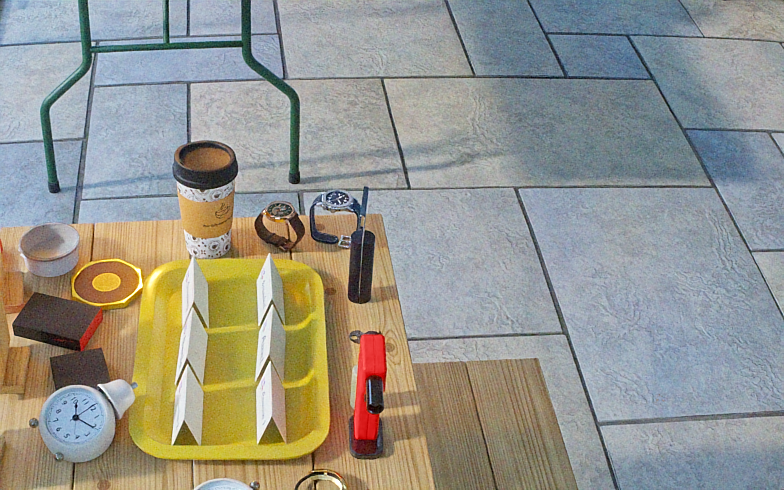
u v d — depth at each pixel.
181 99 3.364
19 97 3.384
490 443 1.804
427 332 2.661
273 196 3.026
